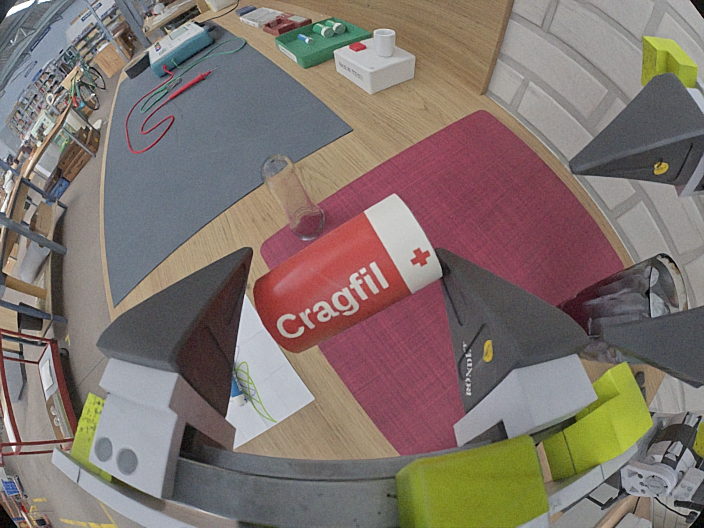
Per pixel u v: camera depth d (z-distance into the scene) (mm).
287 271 84
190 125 366
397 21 336
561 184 271
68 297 1355
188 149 345
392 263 76
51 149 1630
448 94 333
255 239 286
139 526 750
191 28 458
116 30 2985
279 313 81
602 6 75
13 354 1052
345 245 79
